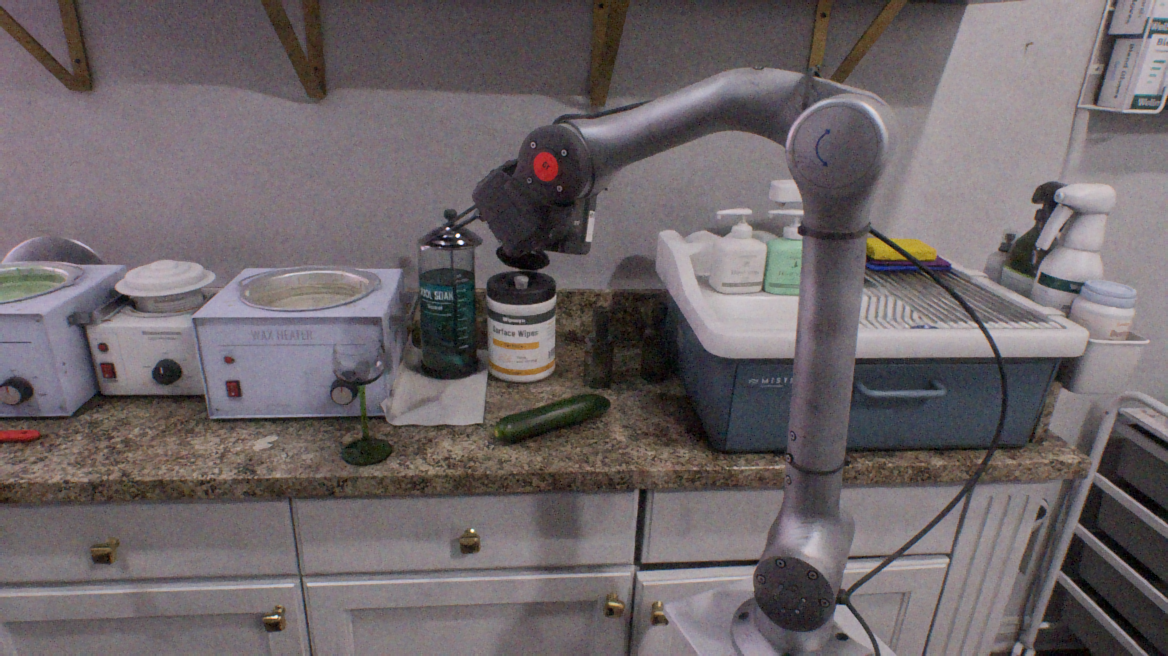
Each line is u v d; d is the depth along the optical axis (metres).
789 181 1.129
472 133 1.252
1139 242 1.449
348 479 0.903
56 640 0.997
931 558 1.082
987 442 1.007
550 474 0.928
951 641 1.141
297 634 1.020
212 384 0.992
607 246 1.352
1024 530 1.066
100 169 1.220
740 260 1.114
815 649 0.609
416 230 1.308
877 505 1.025
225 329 0.964
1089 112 1.337
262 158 1.236
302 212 1.277
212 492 0.893
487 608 1.044
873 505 1.025
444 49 1.196
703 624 0.664
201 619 1.005
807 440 0.552
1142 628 1.493
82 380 1.028
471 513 0.967
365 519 0.955
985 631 1.139
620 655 1.091
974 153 1.347
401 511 0.955
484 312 1.295
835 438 0.547
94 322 1.012
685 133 0.531
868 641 0.652
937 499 1.031
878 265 1.178
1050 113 1.331
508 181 0.602
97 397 1.067
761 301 1.132
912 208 1.378
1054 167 1.372
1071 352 0.938
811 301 0.518
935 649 1.145
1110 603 1.574
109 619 0.991
